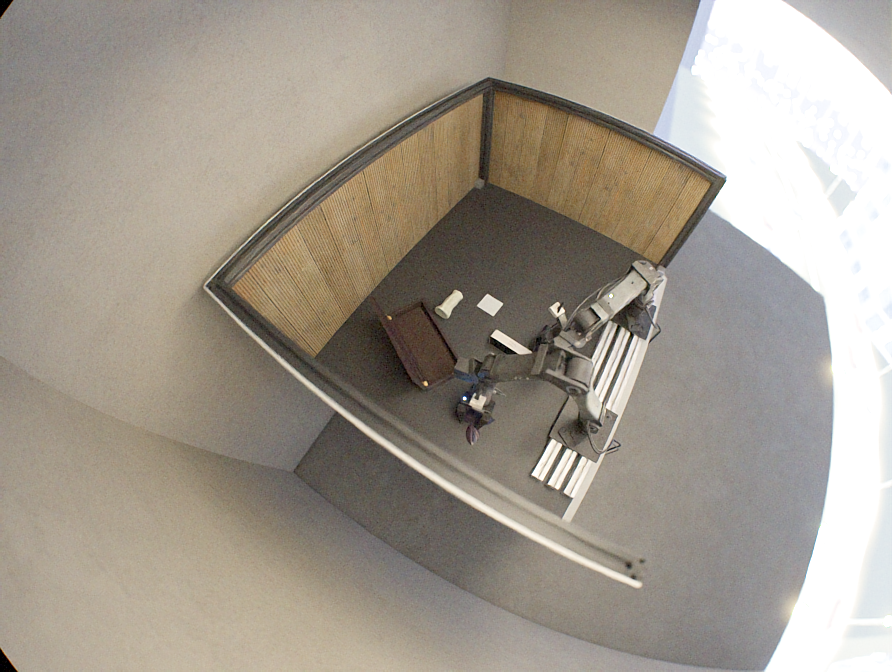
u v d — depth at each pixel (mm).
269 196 801
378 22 710
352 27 657
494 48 1293
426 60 997
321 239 916
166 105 392
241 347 972
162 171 474
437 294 1316
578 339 922
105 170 342
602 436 1012
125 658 98
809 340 2093
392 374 1159
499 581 1420
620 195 1272
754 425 1762
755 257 2542
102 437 444
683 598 1271
